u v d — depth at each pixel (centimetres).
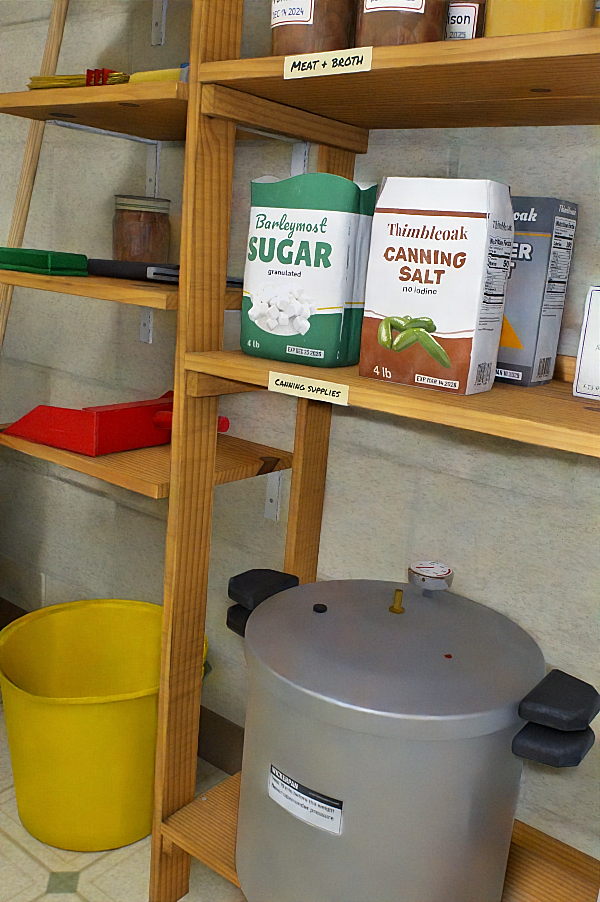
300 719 83.2
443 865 83.9
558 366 96.3
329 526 121.2
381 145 108.1
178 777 107.8
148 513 146.0
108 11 135.9
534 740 81.7
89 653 140.0
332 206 86.0
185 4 125.5
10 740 120.4
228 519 133.6
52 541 164.3
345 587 101.5
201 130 88.4
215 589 137.6
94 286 103.9
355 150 107.0
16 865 116.9
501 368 90.0
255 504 129.6
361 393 79.0
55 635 136.3
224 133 91.0
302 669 83.8
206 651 125.6
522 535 102.8
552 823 105.5
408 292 80.9
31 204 154.5
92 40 138.7
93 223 144.4
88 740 113.4
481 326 78.5
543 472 100.1
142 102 96.3
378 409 78.1
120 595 153.2
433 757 80.3
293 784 84.8
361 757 80.6
